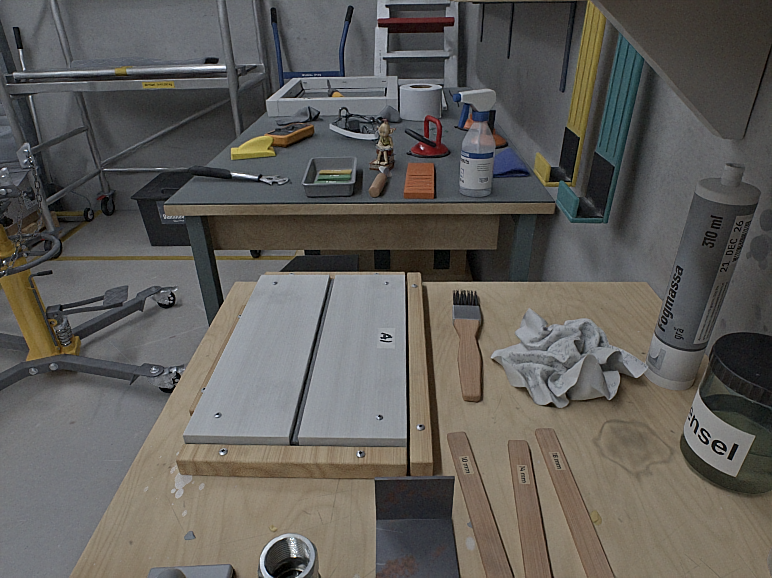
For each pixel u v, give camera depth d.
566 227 1.110
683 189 0.644
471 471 0.443
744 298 0.527
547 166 0.921
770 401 0.371
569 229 1.090
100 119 3.235
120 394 1.890
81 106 3.120
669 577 0.364
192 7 2.904
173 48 3.015
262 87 3.043
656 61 0.492
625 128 0.718
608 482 0.437
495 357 0.568
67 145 3.325
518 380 0.533
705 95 0.505
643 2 0.467
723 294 0.481
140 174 3.409
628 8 0.470
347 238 1.300
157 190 2.911
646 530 0.397
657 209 0.711
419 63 3.016
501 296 0.707
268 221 1.284
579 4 1.018
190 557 0.385
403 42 2.963
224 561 0.382
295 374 0.528
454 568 0.371
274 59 3.030
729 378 0.391
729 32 0.476
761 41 0.479
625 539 0.391
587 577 0.364
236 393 0.505
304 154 1.493
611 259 0.870
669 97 0.676
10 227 2.812
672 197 0.671
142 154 3.341
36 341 1.903
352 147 1.550
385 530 0.399
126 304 2.254
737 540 0.387
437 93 1.819
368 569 0.375
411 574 0.368
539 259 1.330
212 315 1.346
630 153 0.795
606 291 0.713
